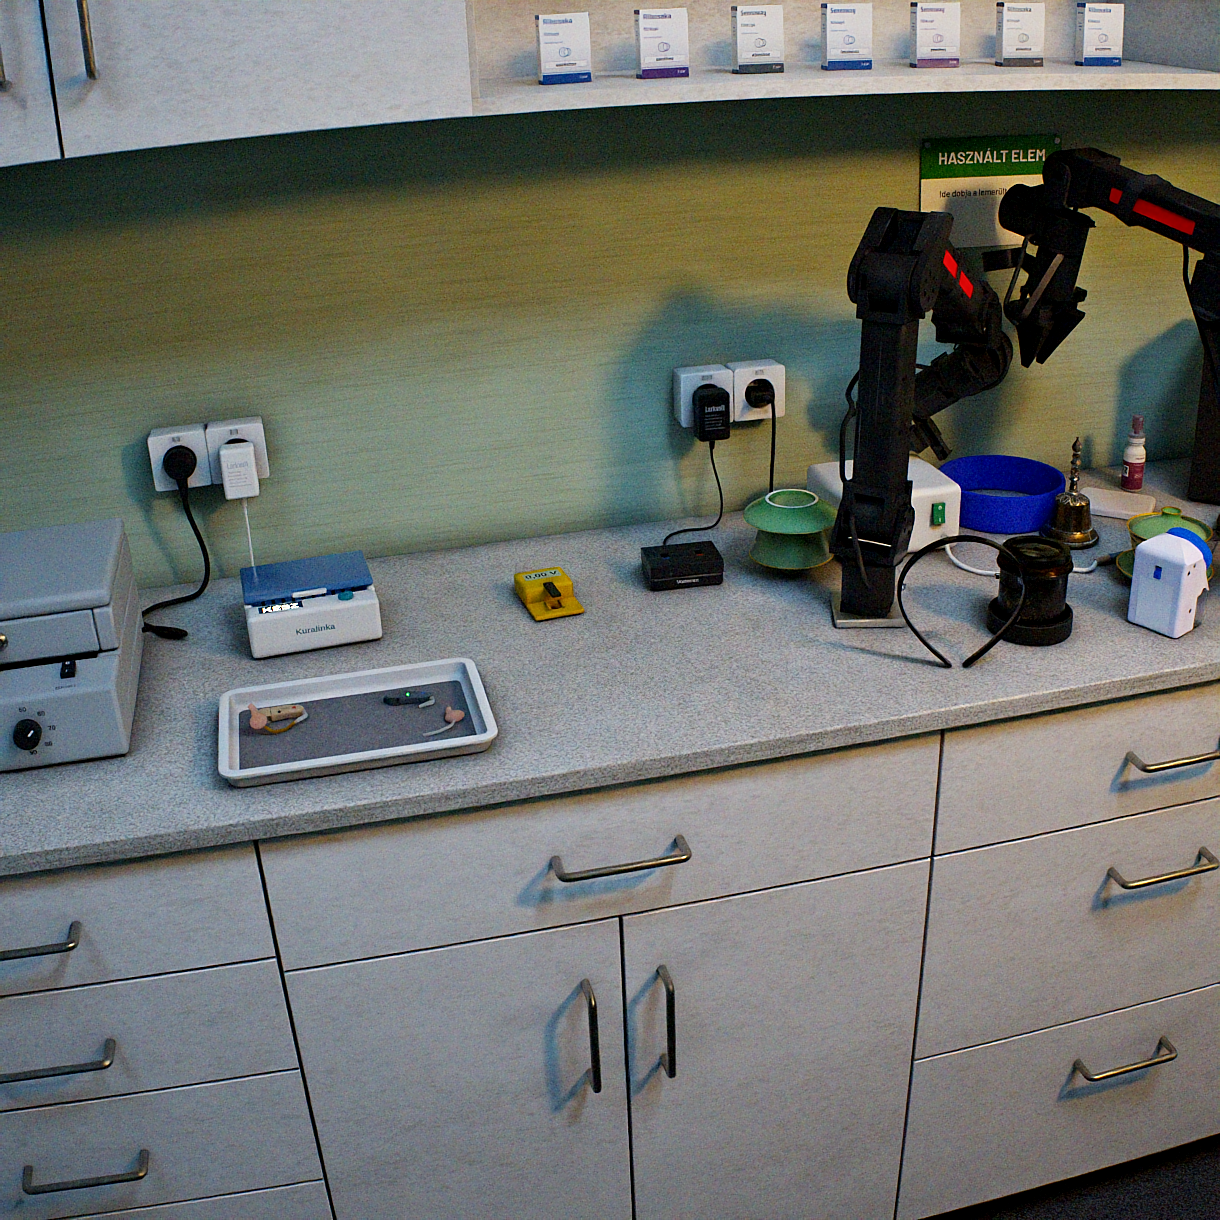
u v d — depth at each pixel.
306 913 1.366
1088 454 2.033
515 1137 1.552
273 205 1.637
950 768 1.471
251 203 1.630
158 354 1.678
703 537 1.858
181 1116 1.438
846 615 1.600
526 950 1.444
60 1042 1.366
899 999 1.596
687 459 1.894
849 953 1.547
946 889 1.541
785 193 1.771
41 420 1.677
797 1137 1.656
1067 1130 1.775
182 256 1.637
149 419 1.708
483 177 1.679
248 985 1.386
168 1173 1.467
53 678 1.382
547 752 1.379
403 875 1.373
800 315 1.844
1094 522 1.849
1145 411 2.025
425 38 1.309
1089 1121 1.779
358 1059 1.456
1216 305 1.503
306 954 1.386
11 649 1.403
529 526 1.883
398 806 1.322
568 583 1.683
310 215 1.652
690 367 1.836
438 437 1.803
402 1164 1.533
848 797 1.456
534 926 1.433
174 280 1.646
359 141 1.629
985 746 1.470
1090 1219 1.861
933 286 1.486
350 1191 1.533
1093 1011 1.687
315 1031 1.428
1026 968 1.625
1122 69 1.555
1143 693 1.492
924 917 1.551
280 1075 1.443
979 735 1.462
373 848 1.352
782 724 1.407
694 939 1.488
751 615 1.637
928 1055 1.648
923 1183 1.750
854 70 1.535
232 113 1.297
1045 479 1.914
